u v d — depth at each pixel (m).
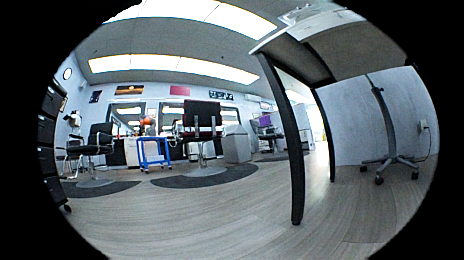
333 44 0.145
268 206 0.420
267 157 2.105
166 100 2.673
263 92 4.427
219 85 3.520
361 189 0.306
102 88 1.489
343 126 0.742
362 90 0.525
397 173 0.219
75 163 0.892
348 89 0.627
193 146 2.601
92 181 0.515
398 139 0.328
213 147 3.259
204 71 2.564
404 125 0.265
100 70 0.950
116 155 1.751
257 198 0.523
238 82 3.451
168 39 1.081
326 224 0.195
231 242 0.198
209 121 1.269
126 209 0.312
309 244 0.130
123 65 1.282
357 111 0.617
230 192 0.649
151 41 0.961
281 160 1.617
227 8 0.493
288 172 0.937
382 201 0.142
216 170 1.323
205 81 3.126
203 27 0.971
